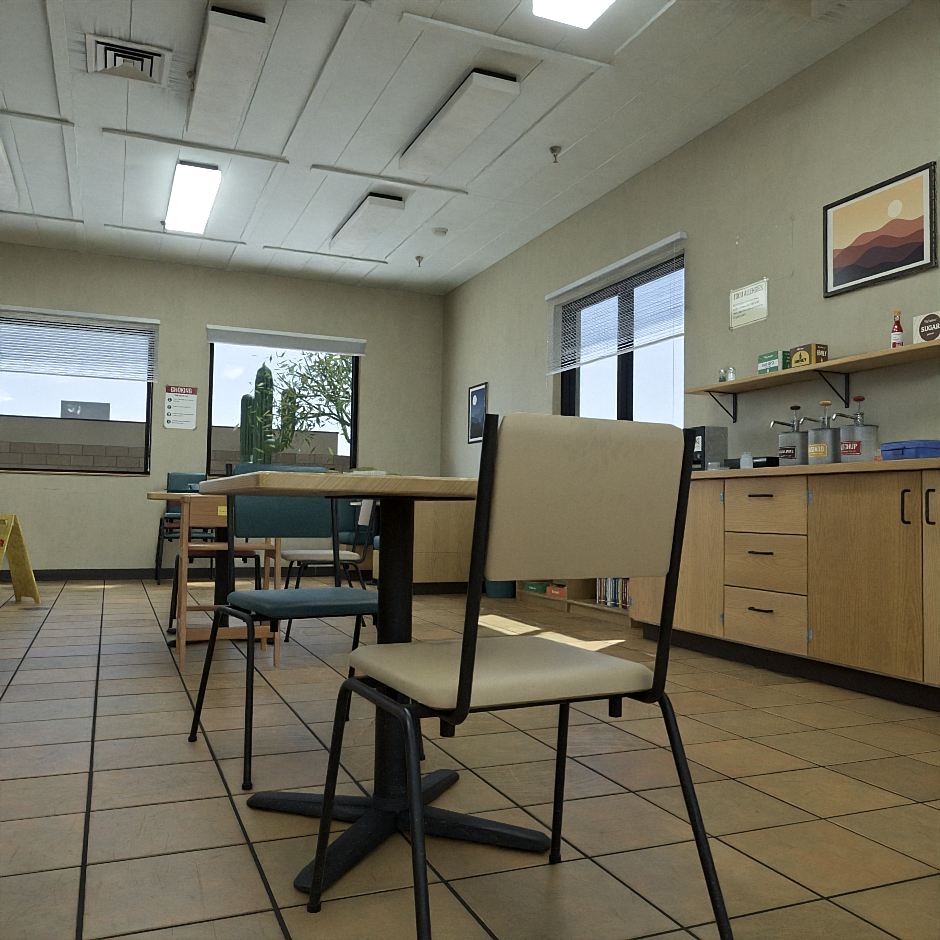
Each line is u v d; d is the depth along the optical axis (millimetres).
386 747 1832
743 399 4758
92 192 6323
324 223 6929
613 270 5984
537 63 4398
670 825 1888
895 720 2901
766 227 4635
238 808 1950
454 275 8402
